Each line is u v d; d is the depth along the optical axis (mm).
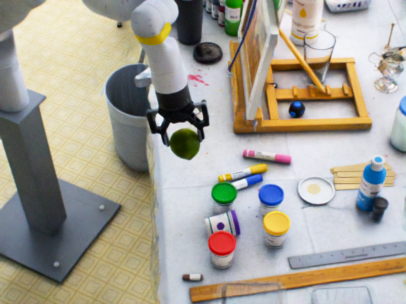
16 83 2061
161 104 1565
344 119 1919
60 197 2520
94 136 2915
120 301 2396
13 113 2123
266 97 2016
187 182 1804
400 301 1572
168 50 1476
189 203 1759
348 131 1924
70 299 2401
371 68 2099
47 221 2496
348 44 2174
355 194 1777
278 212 1645
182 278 1605
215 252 1574
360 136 1911
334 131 1925
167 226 1711
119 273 2470
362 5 2273
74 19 3445
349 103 1998
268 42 1645
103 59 3243
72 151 2859
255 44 1849
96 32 3376
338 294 1584
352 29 2224
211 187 1793
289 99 1996
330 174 1821
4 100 2091
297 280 1601
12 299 2402
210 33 2212
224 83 2056
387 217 1728
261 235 1693
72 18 3450
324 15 2273
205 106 1588
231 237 1598
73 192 2697
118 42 3325
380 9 2294
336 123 1909
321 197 1766
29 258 2496
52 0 3550
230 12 2136
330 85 2049
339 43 2178
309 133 1919
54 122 2970
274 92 1994
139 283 2443
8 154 2291
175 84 1525
